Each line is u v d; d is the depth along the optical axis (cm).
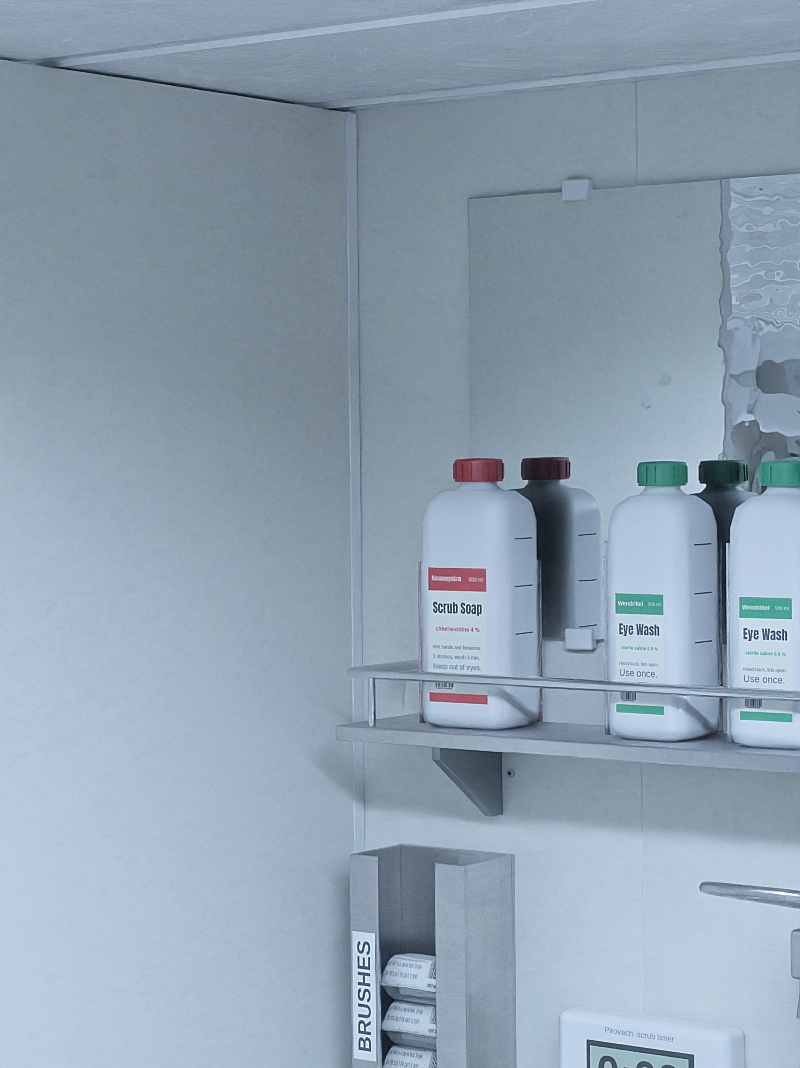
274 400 209.1
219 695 204.2
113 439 194.4
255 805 207.8
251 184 206.6
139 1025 197.3
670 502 192.6
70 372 190.7
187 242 200.7
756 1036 198.2
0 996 185.8
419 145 213.5
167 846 199.6
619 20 172.0
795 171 194.0
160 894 199.0
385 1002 214.9
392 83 200.8
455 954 205.5
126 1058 196.2
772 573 186.8
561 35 178.0
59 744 190.2
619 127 202.6
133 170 195.8
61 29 173.3
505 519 201.1
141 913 197.4
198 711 202.3
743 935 198.6
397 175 214.9
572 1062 204.2
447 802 214.0
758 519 187.4
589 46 183.1
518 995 210.6
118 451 194.8
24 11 166.0
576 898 207.1
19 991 187.3
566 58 188.7
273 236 208.8
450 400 212.6
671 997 202.4
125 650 195.7
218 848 204.3
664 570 192.0
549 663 207.9
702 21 172.7
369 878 210.2
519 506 202.8
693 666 192.9
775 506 187.1
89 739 192.7
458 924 205.3
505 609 201.3
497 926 208.5
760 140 195.6
